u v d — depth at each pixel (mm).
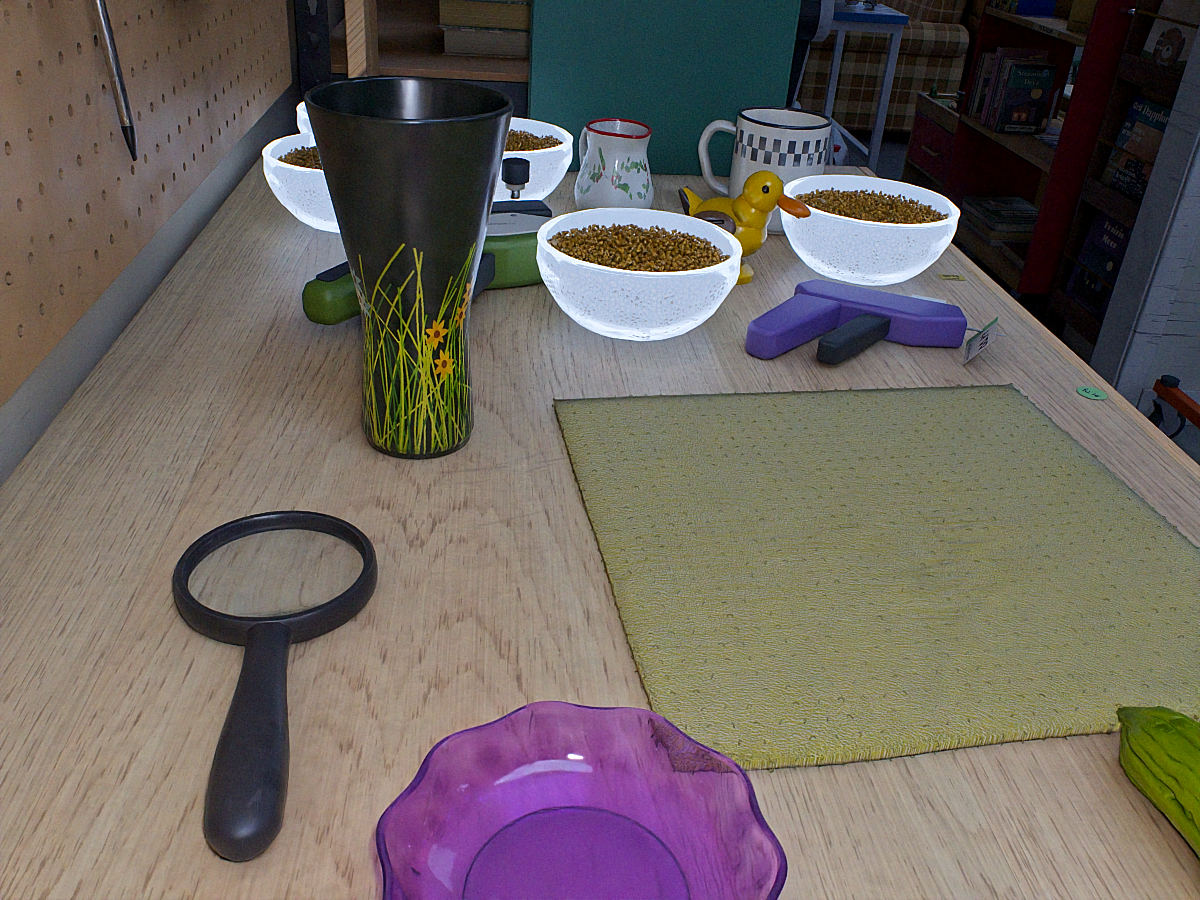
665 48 1016
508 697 403
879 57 4992
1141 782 369
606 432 582
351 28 1074
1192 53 2324
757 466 560
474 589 460
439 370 531
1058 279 2957
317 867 331
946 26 4960
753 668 419
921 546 503
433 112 531
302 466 540
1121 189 2698
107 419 570
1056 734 401
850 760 383
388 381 531
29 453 534
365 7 1076
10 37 456
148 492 510
